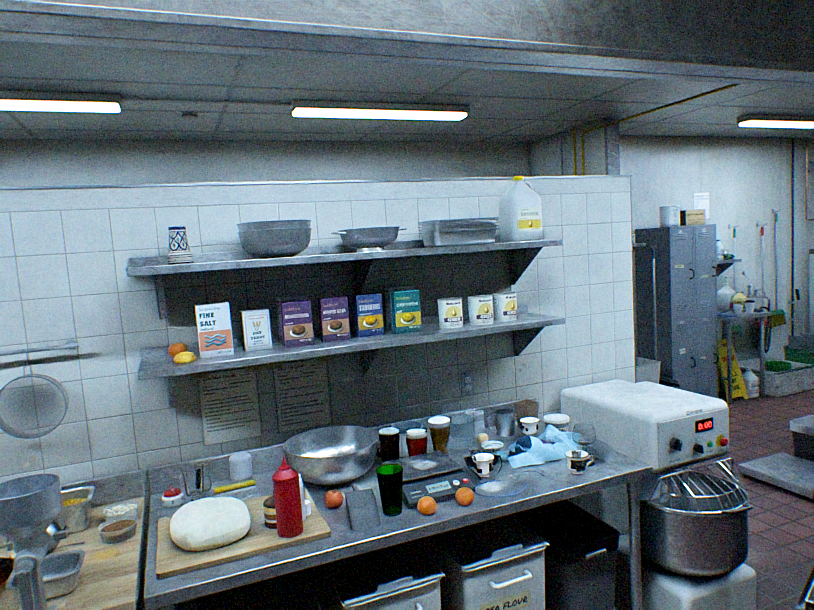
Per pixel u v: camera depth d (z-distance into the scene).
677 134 5.941
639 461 2.235
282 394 2.398
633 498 2.206
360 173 5.211
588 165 5.081
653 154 5.942
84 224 2.094
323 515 1.952
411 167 5.390
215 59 2.822
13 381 2.045
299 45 0.659
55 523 1.559
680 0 0.879
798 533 3.350
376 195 2.499
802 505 3.677
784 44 0.968
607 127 4.828
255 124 4.263
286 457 2.193
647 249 5.779
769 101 4.637
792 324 6.830
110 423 2.171
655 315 5.691
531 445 2.385
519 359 2.829
